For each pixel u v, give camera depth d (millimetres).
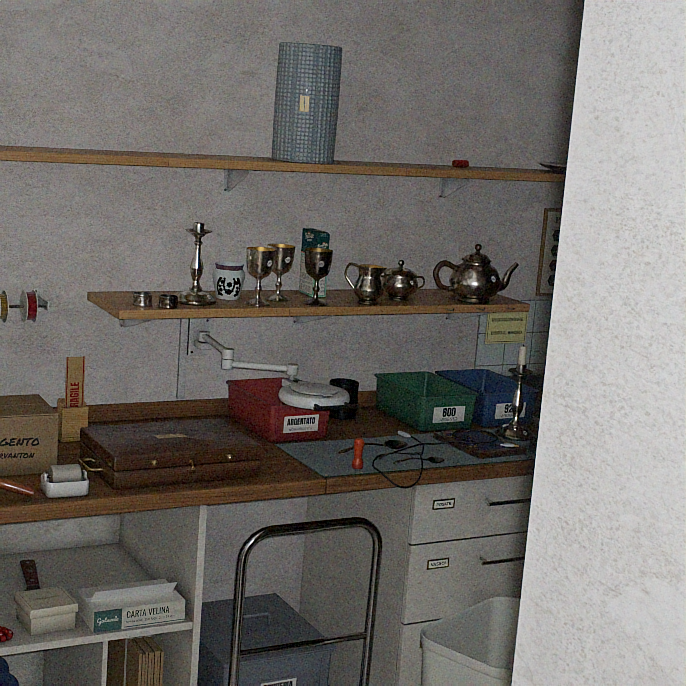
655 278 863
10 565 3234
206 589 3646
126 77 3239
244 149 3427
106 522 3419
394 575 3277
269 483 2963
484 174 3576
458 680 2992
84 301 3307
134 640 3073
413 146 3666
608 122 902
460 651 3230
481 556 3313
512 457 3317
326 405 3060
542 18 3781
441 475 3177
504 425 3528
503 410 3615
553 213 3931
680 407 845
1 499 2718
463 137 3738
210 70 3338
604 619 919
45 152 2999
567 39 3837
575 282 938
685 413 842
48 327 3277
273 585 3747
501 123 3789
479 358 3915
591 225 921
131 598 2965
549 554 974
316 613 3671
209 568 3636
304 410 3314
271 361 3594
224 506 3618
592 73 916
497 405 3601
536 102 3831
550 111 3861
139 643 3049
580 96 928
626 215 888
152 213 3344
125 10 3204
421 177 3699
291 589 3778
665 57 850
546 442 973
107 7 3181
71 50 3162
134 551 3339
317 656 3303
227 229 3451
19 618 2913
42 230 3219
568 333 947
